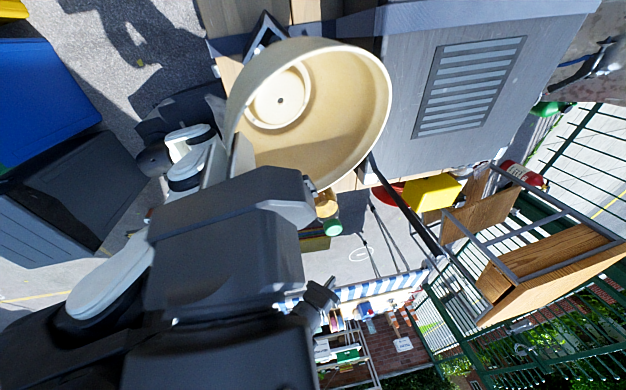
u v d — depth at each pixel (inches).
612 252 28.95
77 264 65.89
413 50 8.39
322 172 9.80
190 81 36.20
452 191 23.43
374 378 140.59
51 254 28.77
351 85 7.63
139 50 32.01
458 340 106.74
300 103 9.17
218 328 2.93
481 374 93.37
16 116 23.94
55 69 29.76
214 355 2.39
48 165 27.36
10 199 22.22
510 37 8.53
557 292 40.48
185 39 32.11
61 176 28.52
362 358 137.38
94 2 27.41
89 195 32.18
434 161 12.94
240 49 11.92
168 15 29.82
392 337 159.90
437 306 121.07
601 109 55.64
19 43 25.10
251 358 2.50
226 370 2.34
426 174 21.85
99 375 7.91
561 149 55.96
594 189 88.57
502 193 44.89
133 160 43.77
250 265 3.25
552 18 8.22
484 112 10.96
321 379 138.33
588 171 77.16
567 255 32.49
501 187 73.85
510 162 62.81
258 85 4.29
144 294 11.95
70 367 8.71
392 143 11.47
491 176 68.35
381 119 7.36
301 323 3.30
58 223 26.74
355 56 5.65
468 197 57.85
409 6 7.26
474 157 13.28
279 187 3.83
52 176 27.25
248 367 2.43
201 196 4.34
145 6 28.70
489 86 9.95
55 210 26.74
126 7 28.40
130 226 57.77
